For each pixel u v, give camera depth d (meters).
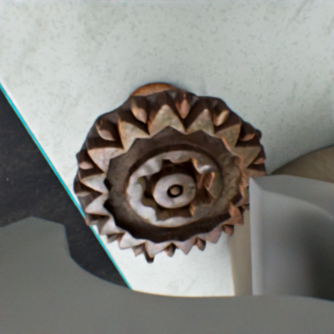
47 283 0.077
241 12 0.256
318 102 0.301
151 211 0.227
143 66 0.267
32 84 0.264
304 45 0.274
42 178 1.374
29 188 1.390
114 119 0.201
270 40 0.269
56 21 0.244
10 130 1.259
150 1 0.245
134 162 0.214
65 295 0.073
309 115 0.306
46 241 0.099
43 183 1.386
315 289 0.104
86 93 0.272
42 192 1.406
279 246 0.117
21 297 0.074
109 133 0.197
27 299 0.073
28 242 0.101
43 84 0.265
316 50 0.277
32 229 0.113
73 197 0.323
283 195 0.111
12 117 1.236
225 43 0.266
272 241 0.120
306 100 0.299
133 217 0.236
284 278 0.118
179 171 0.216
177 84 0.278
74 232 1.528
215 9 0.253
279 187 0.121
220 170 0.219
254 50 0.271
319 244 0.099
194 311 0.066
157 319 0.065
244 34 0.264
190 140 0.211
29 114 0.275
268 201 0.118
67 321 0.066
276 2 0.255
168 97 0.196
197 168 0.215
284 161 0.328
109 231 0.231
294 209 0.107
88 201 0.220
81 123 0.284
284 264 0.117
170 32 0.257
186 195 0.224
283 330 0.060
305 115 0.306
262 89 0.289
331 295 0.096
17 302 0.073
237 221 0.240
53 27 0.246
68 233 1.527
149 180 0.223
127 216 0.234
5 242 0.106
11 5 0.236
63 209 1.460
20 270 0.084
